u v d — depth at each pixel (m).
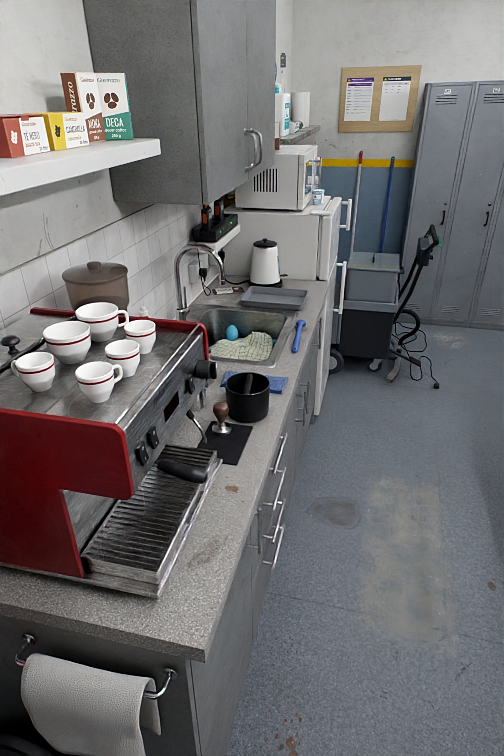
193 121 1.422
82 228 1.449
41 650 1.025
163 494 1.111
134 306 1.797
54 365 0.876
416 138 4.075
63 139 1.112
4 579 1.017
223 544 1.085
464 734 1.584
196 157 1.468
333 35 3.880
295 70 4.050
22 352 0.975
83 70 1.381
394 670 1.751
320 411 3.159
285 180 2.460
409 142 4.100
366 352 3.477
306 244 2.547
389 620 1.912
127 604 0.962
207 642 0.899
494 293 4.052
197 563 1.042
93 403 0.839
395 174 4.238
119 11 1.337
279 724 1.607
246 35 1.723
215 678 1.175
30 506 0.893
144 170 1.524
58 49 1.273
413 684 1.711
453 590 2.024
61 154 1.025
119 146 1.182
